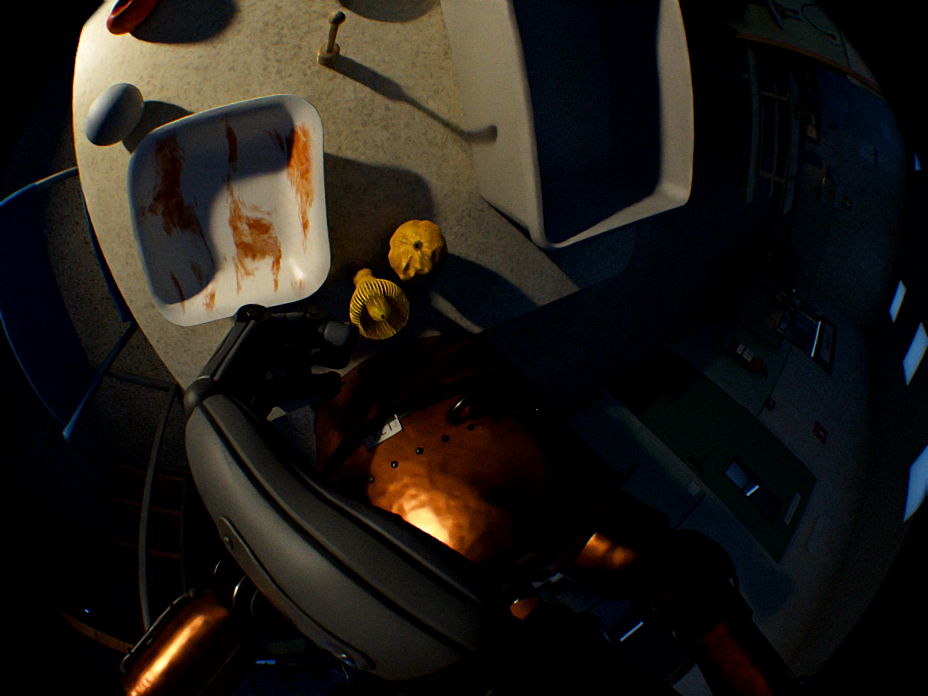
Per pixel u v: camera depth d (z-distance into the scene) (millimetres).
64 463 473
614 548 253
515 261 428
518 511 230
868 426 923
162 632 57
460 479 250
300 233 264
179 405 843
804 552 703
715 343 2423
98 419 613
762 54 670
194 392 53
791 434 1436
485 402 318
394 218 320
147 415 770
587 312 1670
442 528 223
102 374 268
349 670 2119
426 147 289
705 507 1350
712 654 97
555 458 276
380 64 215
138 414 742
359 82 219
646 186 366
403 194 309
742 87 1065
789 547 815
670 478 1590
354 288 342
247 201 229
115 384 637
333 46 162
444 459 265
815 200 2176
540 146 340
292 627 131
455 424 293
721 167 1641
